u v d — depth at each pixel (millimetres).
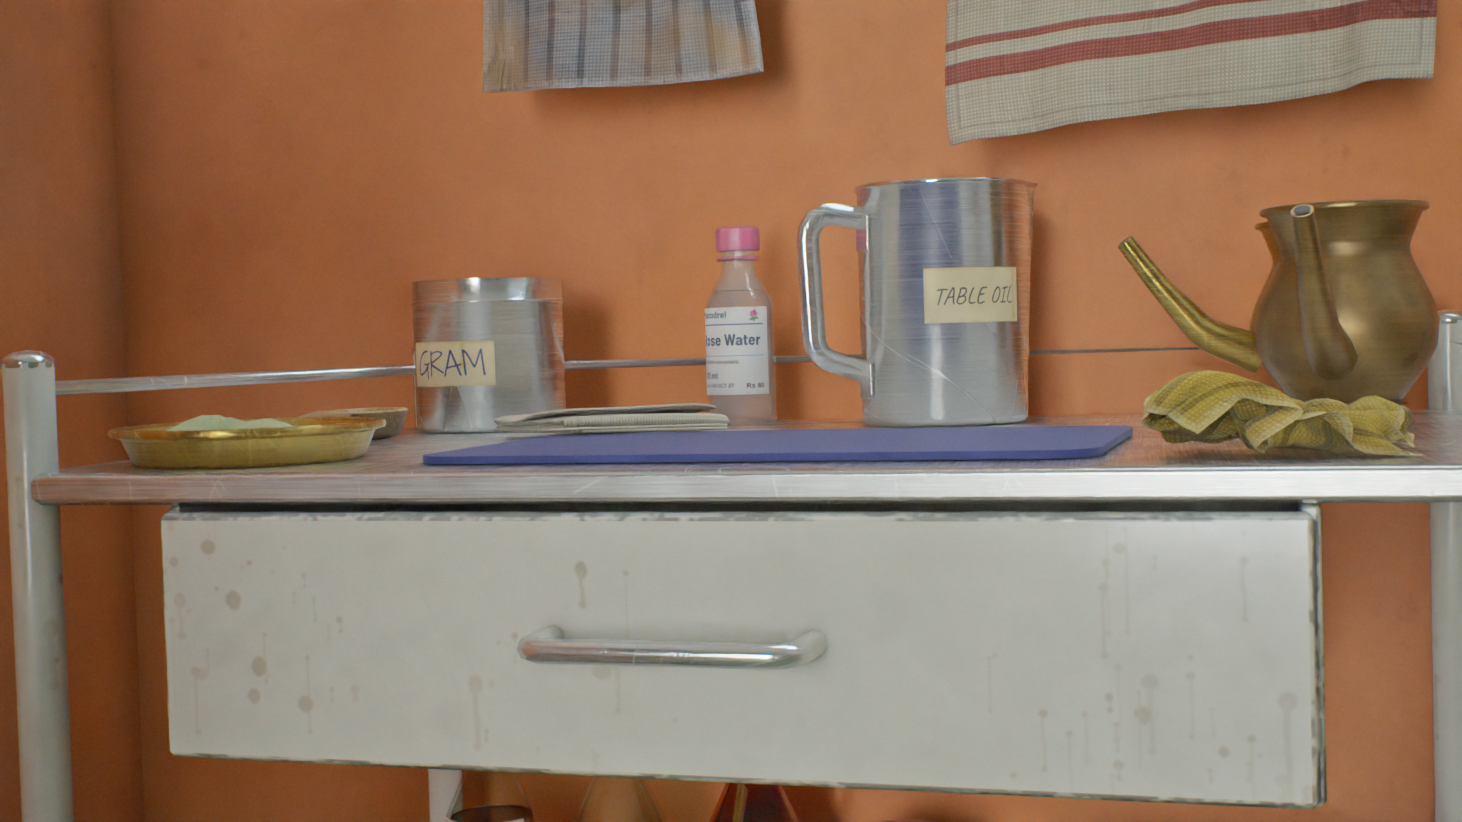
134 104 1331
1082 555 669
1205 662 657
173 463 812
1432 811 1084
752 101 1191
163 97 1324
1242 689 654
